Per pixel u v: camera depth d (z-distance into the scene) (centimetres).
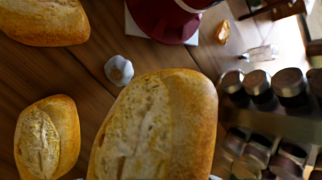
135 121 9.4
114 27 30.0
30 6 20.2
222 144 38.8
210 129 9.8
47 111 22.3
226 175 48.9
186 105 9.7
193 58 40.3
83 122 27.9
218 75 45.2
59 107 23.0
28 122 21.3
